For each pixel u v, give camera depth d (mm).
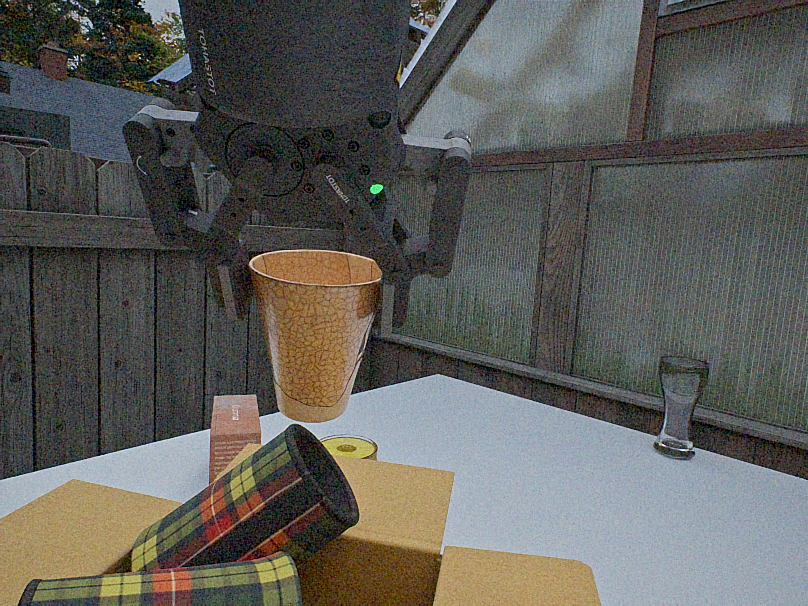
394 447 969
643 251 1327
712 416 1208
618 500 822
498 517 749
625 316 1365
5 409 1321
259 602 265
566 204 1449
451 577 335
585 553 677
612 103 1363
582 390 1407
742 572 662
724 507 824
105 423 1485
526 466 923
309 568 395
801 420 1127
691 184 1246
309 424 1059
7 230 1244
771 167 1141
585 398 1418
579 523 748
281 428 1030
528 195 1541
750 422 1171
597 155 1383
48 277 1346
